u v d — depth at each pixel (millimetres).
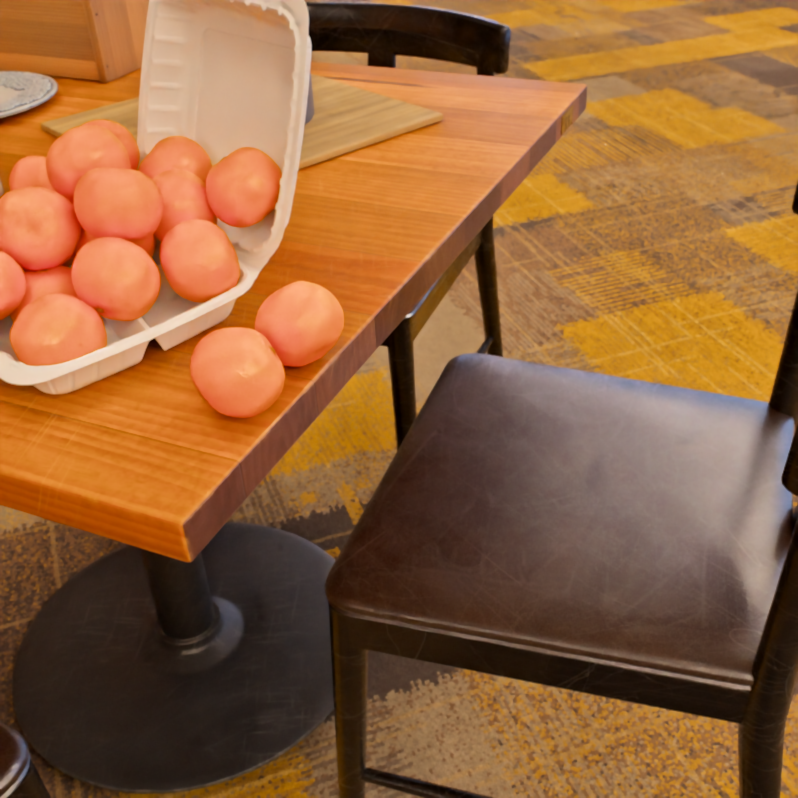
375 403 1919
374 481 1717
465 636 843
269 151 738
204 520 558
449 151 1002
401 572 883
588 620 828
